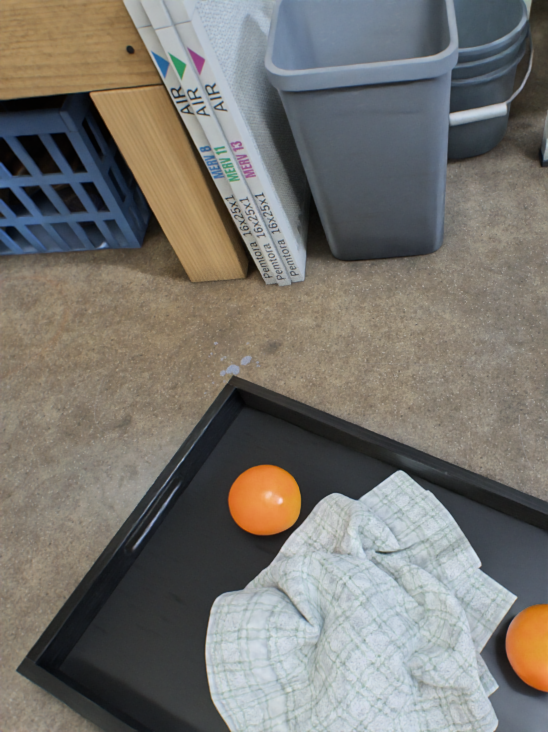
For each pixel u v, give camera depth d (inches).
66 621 24.54
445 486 27.70
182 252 34.08
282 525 25.89
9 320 35.95
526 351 31.68
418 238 34.42
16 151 31.24
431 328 32.98
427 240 34.62
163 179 29.87
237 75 28.34
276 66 26.89
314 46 31.03
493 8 37.60
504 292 33.85
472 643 22.43
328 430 28.76
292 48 30.26
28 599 27.06
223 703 22.37
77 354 34.15
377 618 22.25
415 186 31.13
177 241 33.36
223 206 32.56
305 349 32.97
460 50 33.43
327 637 22.18
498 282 34.26
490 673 23.69
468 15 38.57
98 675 24.88
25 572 27.73
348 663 21.47
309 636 22.21
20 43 24.18
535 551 26.00
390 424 30.12
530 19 47.90
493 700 23.20
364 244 34.71
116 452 30.62
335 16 29.89
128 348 34.06
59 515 29.07
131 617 25.99
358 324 33.55
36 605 26.89
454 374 31.32
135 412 31.78
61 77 25.39
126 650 25.30
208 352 33.43
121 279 36.92
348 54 31.40
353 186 31.00
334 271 35.76
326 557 23.88
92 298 36.30
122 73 25.32
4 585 27.49
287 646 22.16
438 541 26.42
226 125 26.86
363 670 21.48
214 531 27.70
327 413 28.51
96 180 33.01
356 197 31.64
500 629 24.49
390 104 27.01
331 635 22.08
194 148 28.83
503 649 24.10
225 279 36.03
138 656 25.13
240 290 35.62
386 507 27.34
